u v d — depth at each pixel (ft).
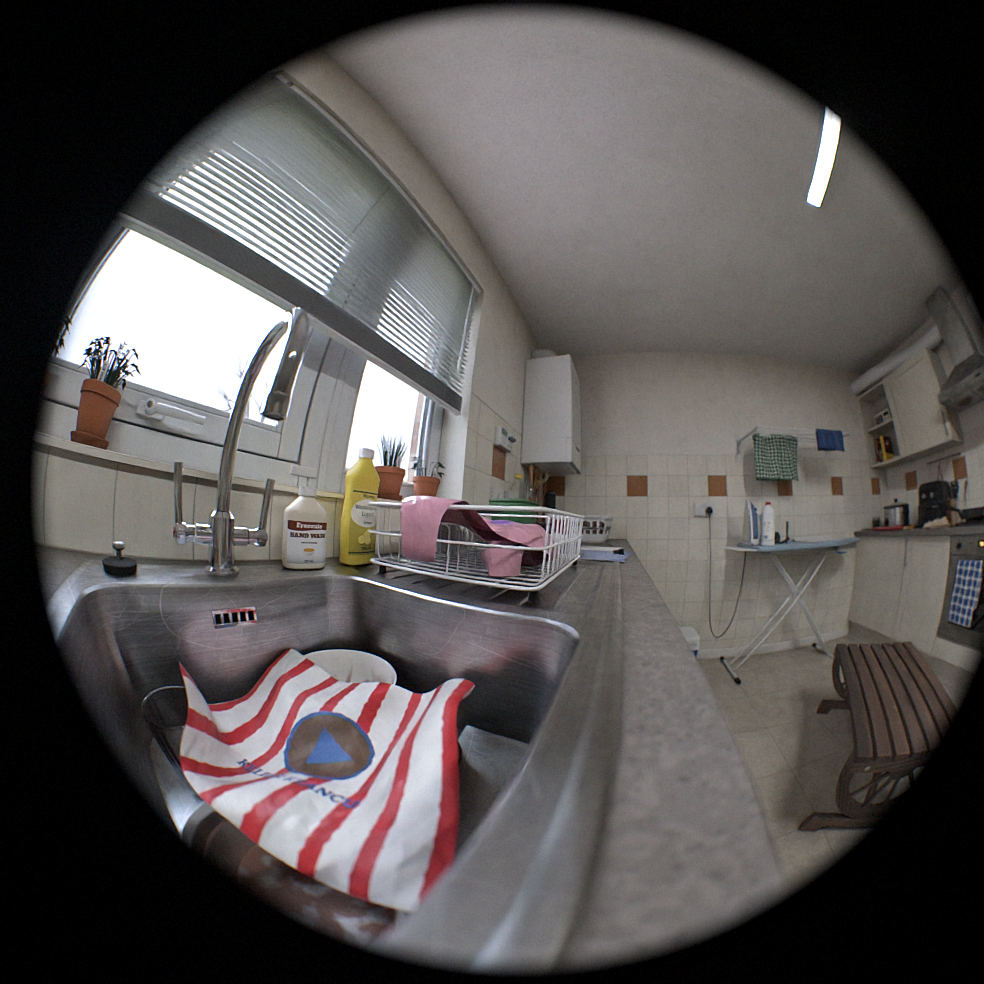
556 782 0.211
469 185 2.280
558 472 6.024
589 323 5.576
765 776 1.171
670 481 5.878
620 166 1.783
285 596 0.869
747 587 4.875
